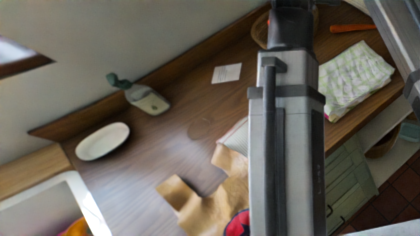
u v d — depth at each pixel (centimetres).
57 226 87.2
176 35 88.8
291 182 37.1
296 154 37.4
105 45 77.8
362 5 108.9
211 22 94.6
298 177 37.2
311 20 42.6
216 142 83.0
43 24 68.9
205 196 77.0
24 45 69.4
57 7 68.5
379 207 168.0
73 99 80.7
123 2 74.8
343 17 108.8
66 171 81.5
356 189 131.9
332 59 96.5
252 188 36.9
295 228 36.7
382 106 92.4
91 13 72.3
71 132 83.9
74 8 70.1
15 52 71.5
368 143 117.4
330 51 101.0
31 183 78.5
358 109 90.3
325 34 104.8
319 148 42.3
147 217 74.1
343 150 98.9
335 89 91.2
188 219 71.8
